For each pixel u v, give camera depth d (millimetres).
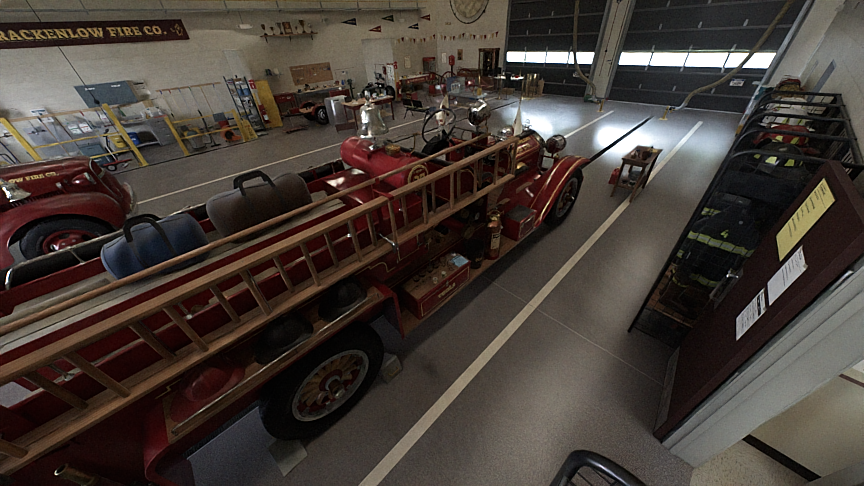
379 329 3362
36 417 1321
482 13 14079
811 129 2603
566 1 11459
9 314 1921
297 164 7885
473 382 2804
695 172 6212
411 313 2899
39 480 1423
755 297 1734
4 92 7844
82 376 1378
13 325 1102
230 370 1689
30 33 7751
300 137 9999
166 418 1569
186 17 9600
